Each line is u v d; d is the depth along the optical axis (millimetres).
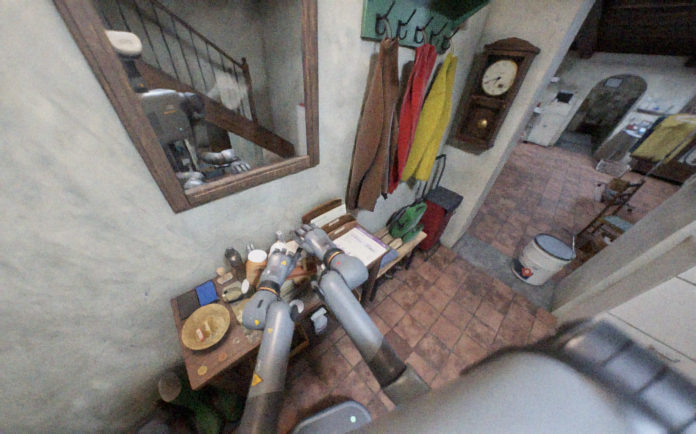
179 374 975
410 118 987
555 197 3150
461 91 1413
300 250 641
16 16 271
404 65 910
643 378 117
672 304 886
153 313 708
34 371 526
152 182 516
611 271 1205
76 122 370
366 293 1251
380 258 967
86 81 353
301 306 740
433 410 96
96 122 390
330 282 452
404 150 1084
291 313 452
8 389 501
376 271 1111
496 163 1469
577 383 93
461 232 2068
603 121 7364
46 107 335
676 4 1691
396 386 349
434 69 1071
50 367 551
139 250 575
